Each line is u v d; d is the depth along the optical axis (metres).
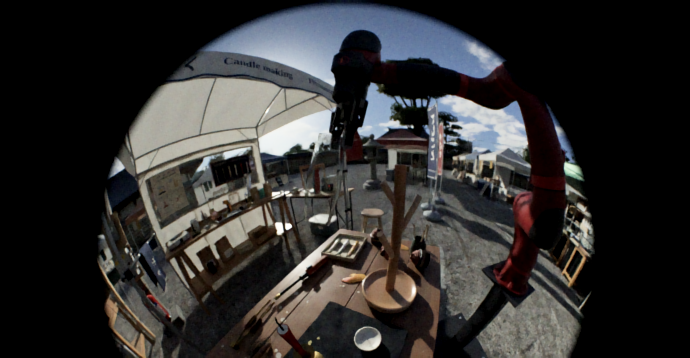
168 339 0.758
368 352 0.273
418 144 4.856
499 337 0.725
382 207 3.430
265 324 0.348
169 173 0.789
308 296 0.431
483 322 0.528
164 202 0.839
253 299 1.389
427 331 0.300
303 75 0.587
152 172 0.588
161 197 0.786
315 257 0.595
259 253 2.159
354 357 0.266
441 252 1.812
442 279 1.417
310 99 1.104
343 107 0.218
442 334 0.920
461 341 0.682
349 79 0.176
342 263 0.550
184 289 1.470
